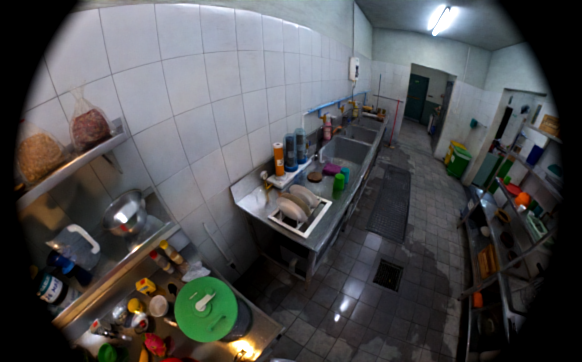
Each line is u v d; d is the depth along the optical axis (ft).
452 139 8.717
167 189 2.118
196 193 2.620
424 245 4.911
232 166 3.153
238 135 3.012
